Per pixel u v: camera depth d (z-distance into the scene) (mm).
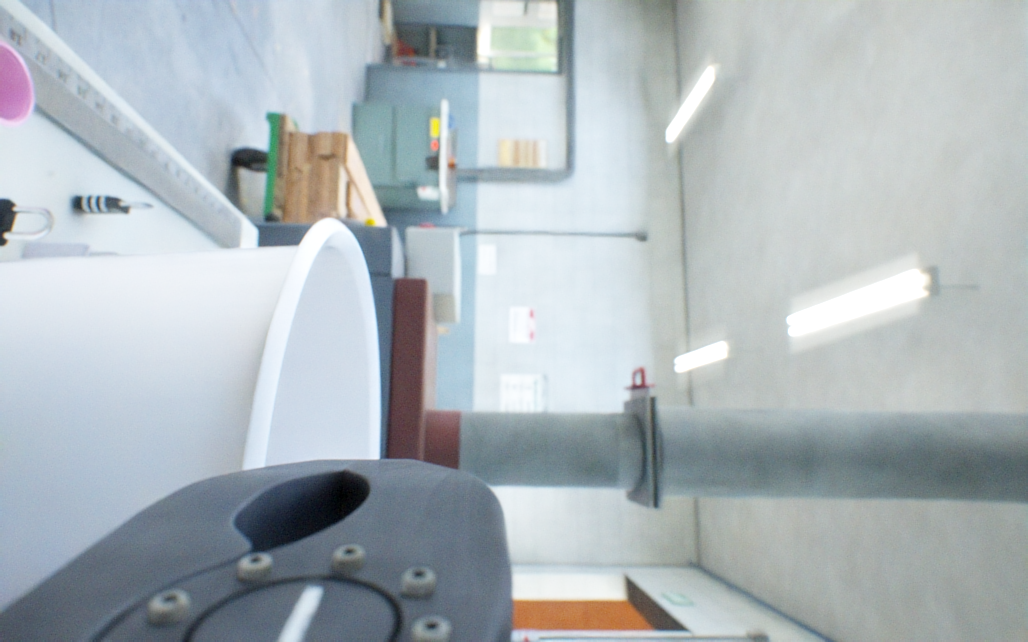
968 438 1327
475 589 88
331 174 3022
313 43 4918
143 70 2428
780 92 4931
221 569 93
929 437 1324
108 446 220
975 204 3008
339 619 81
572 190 7111
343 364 446
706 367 6327
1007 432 1342
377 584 89
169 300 258
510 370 6712
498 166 7108
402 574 92
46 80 512
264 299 256
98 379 232
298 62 4513
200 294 260
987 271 2931
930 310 3281
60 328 248
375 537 104
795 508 4590
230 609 83
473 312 6808
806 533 4438
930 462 1310
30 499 215
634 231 7056
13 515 214
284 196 3016
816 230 4371
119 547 99
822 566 4235
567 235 7013
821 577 4245
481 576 92
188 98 2807
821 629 4239
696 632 4254
